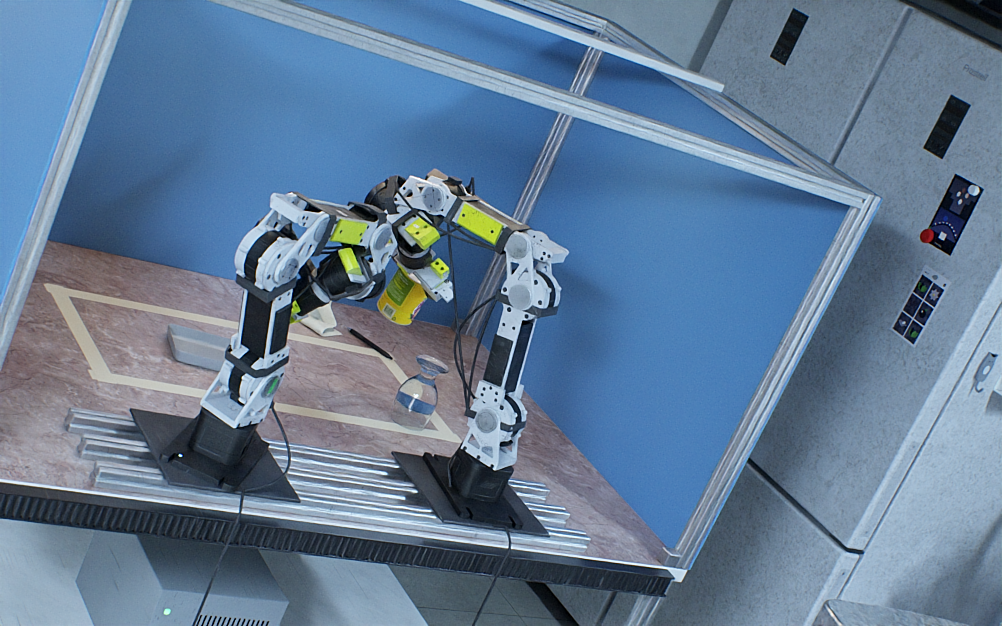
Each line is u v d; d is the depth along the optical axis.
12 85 2.402
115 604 3.197
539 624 4.583
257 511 2.658
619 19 4.398
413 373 3.507
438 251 3.764
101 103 3.246
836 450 3.918
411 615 3.836
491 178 3.733
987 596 4.201
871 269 3.921
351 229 2.610
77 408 2.652
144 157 3.340
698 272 3.290
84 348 2.941
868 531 3.849
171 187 3.398
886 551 3.918
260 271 2.485
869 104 4.010
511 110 3.670
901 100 3.930
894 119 3.938
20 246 2.260
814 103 4.160
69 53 2.223
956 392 3.755
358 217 2.666
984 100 3.732
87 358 2.909
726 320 3.200
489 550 2.890
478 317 3.873
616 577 3.045
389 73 3.494
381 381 3.390
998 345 3.743
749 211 3.200
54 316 3.012
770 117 4.279
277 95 3.404
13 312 2.303
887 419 3.810
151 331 3.133
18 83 2.381
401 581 4.476
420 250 2.987
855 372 3.910
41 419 2.636
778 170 2.793
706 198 3.309
